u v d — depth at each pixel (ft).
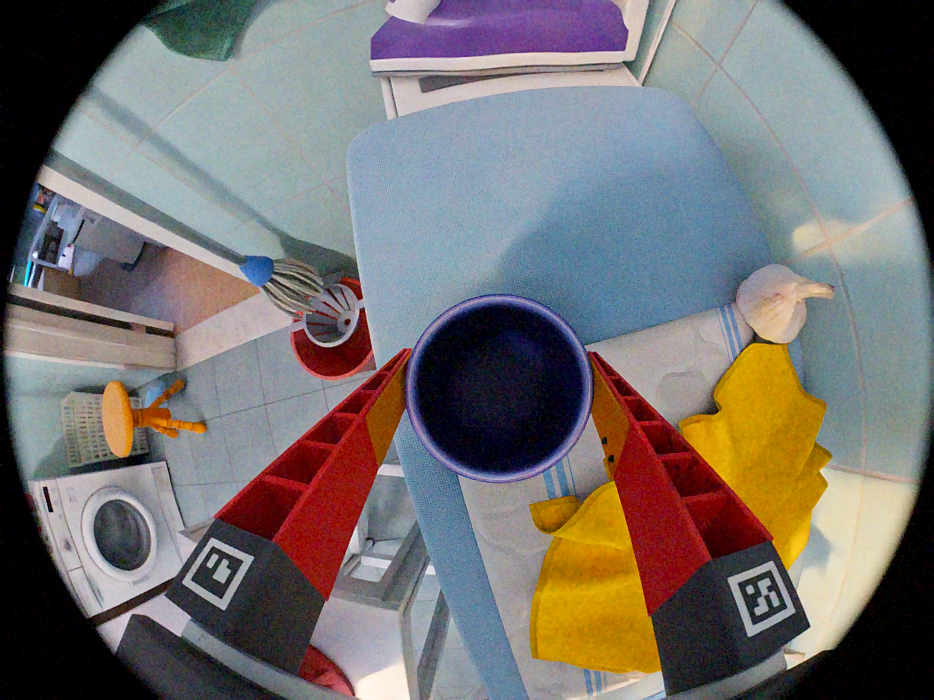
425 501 0.571
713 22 0.386
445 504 0.568
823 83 0.201
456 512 0.565
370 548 3.135
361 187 0.653
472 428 0.540
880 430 0.302
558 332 0.387
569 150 0.628
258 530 0.184
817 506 0.521
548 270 0.601
